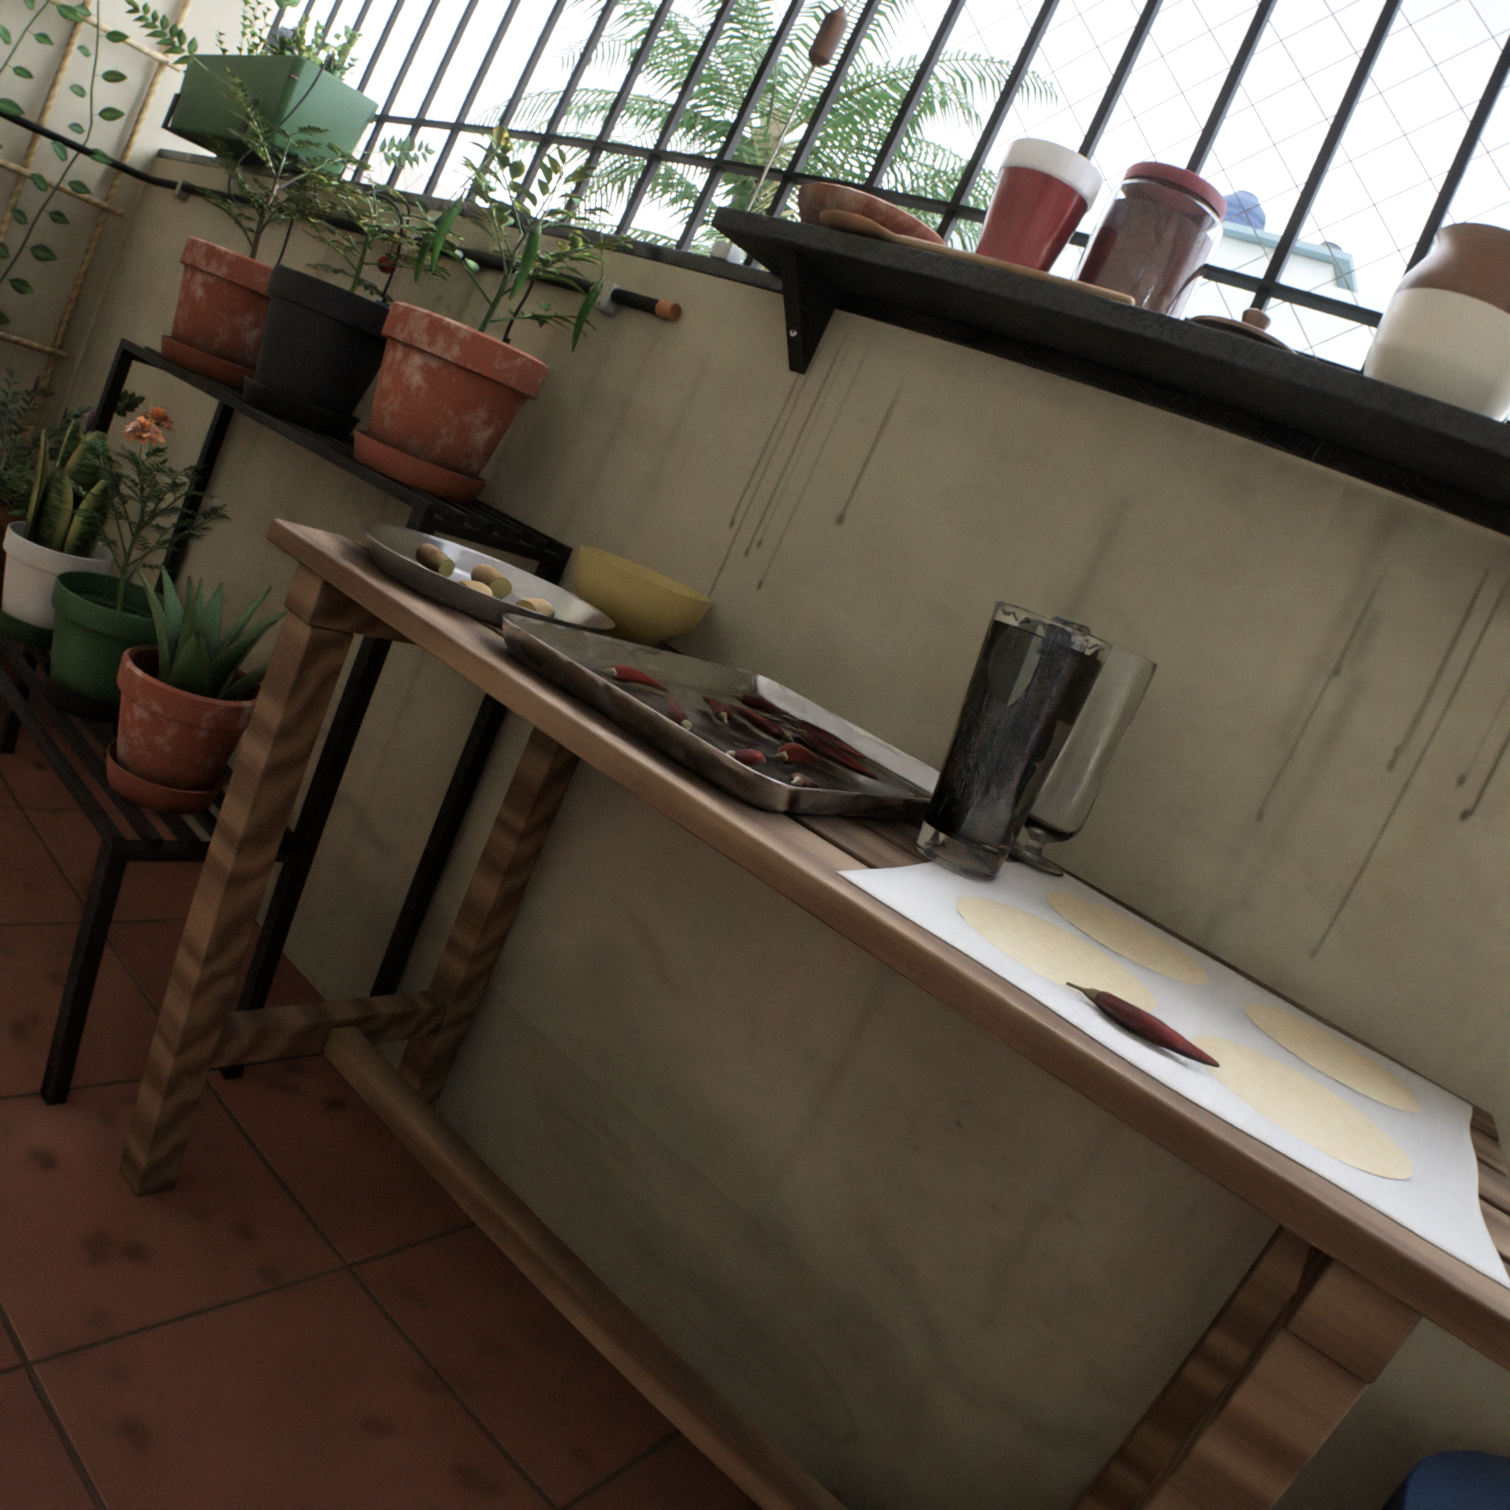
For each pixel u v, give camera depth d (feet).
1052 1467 2.622
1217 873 2.555
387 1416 2.638
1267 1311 2.194
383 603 2.355
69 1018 3.030
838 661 3.185
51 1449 2.113
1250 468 2.572
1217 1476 1.331
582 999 3.625
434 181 4.986
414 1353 2.887
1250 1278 2.223
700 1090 3.336
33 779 4.932
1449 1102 2.051
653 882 3.496
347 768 4.425
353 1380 2.700
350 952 4.333
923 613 3.045
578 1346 3.193
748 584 3.381
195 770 3.189
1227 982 2.251
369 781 4.336
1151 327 2.409
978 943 1.718
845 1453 2.955
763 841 1.771
